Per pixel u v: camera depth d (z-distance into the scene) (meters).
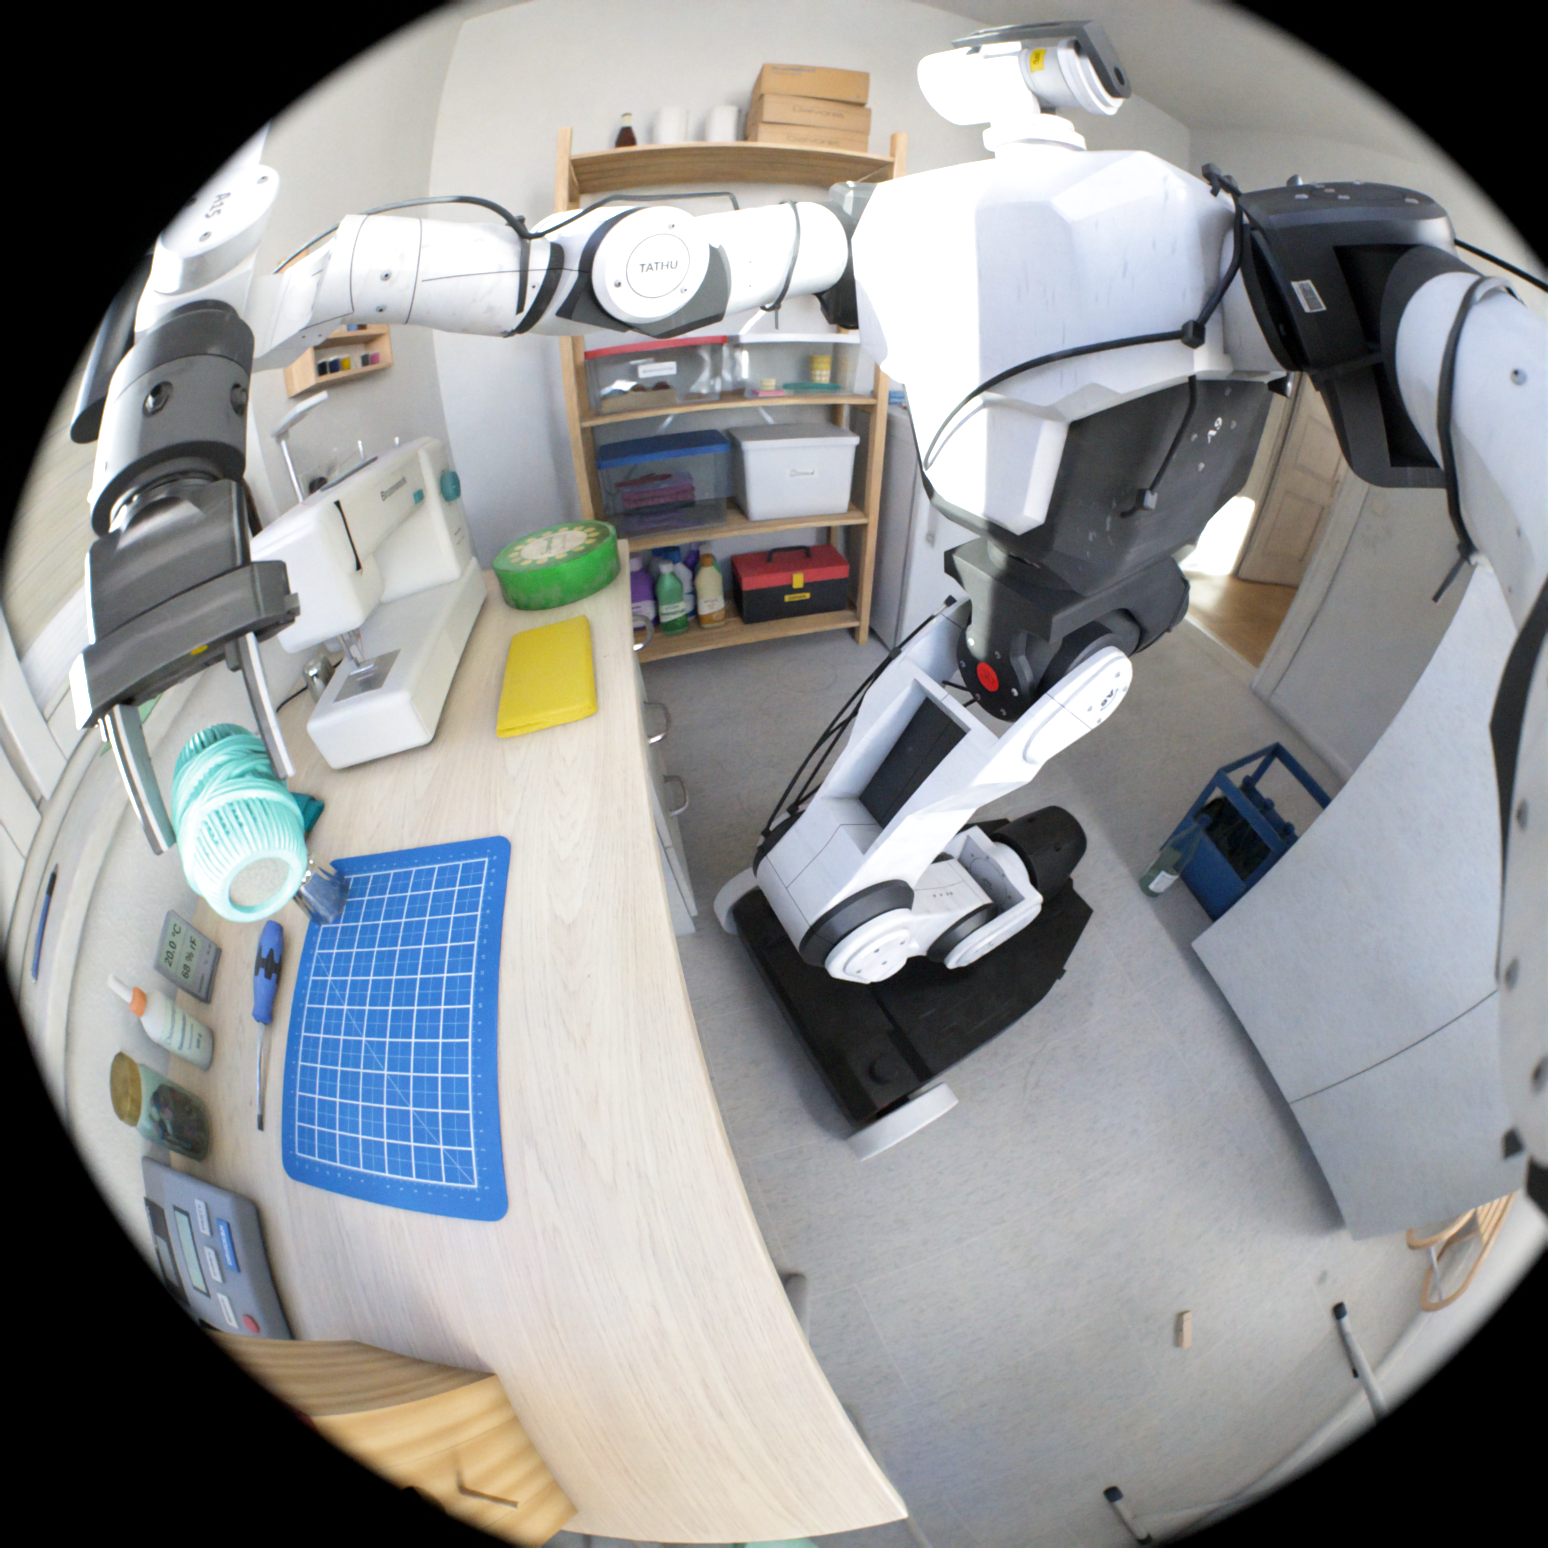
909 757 0.535
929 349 0.258
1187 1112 0.801
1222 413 0.213
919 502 1.418
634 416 1.129
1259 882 0.838
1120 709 1.765
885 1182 0.751
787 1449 0.094
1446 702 0.418
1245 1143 0.717
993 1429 0.329
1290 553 2.942
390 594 0.521
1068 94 0.094
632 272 0.186
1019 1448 0.277
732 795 1.400
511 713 0.458
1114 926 1.149
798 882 0.539
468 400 1.145
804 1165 0.771
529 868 0.361
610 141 0.664
